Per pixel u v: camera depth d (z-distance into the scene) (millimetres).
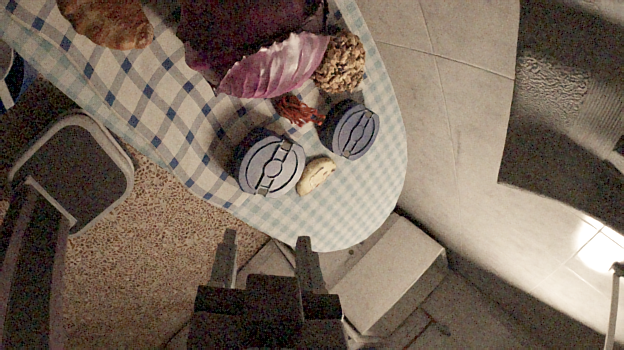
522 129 211
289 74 236
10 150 754
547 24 125
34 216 620
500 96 361
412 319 1648
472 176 627
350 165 556
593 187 174
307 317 163
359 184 603
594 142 143
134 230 1273
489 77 352
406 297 1716
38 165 686
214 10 187
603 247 334
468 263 1285
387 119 552
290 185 442
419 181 977
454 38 350
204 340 131
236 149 389
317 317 164
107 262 1252
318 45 233
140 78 280
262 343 137
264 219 497
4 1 143
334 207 593
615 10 75
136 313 1514
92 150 791
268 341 139
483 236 851
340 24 387
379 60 465
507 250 756
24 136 777
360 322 1263
